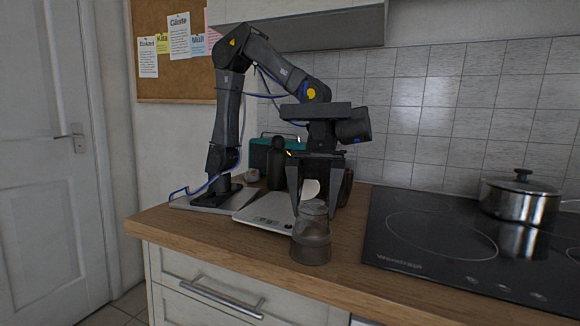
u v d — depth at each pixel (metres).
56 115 1.075
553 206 0.550
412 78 0.791
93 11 1.142
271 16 0.619
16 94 0.947
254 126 1.069
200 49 1.100
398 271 0.377
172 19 1.137
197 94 1.150
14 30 0.923
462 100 0.747
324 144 0.448
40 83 1.009
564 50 0.641
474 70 0.724
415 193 0.781
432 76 0.768
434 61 0.760
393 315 0.321
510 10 0.678
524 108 0.692
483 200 0.644
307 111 0.394
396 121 0.830
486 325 0.288
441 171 0.800
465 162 0.769
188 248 0.461
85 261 1.241
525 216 0.564
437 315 0.299
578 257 0.437
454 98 0.754
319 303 0.419
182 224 0.511
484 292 0.336
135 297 1.427
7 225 0.966
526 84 0.682
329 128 0.477
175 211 0.576
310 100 0.471
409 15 0.774
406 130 0.822
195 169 1.252
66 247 1.159
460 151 0.770
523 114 0.695
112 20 1.235
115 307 1.351
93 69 1.168
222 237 0.465
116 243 1.368
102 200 1.278
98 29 1.181
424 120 0.796
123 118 1.342
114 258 1.366
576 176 0.671
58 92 1.069
